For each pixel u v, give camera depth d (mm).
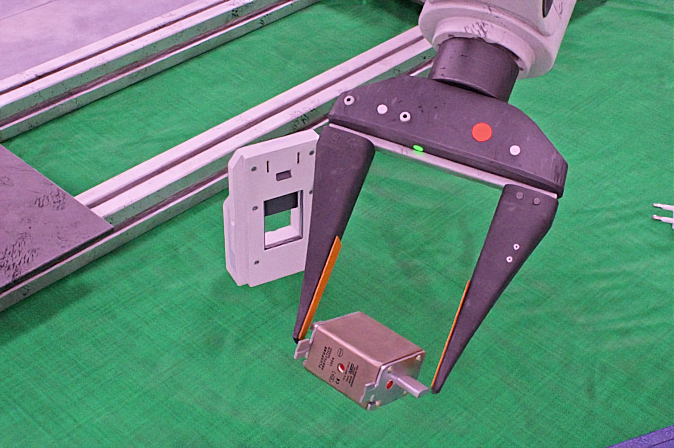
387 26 1260
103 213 906
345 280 907
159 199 943
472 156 640
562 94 1149
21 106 1053
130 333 852
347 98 660
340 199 648
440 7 655
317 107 1048
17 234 872
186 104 1118
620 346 852
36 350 836
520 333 861
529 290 902
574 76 1179
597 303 891
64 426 777
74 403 794
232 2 1211
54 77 1077
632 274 921
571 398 808
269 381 815
